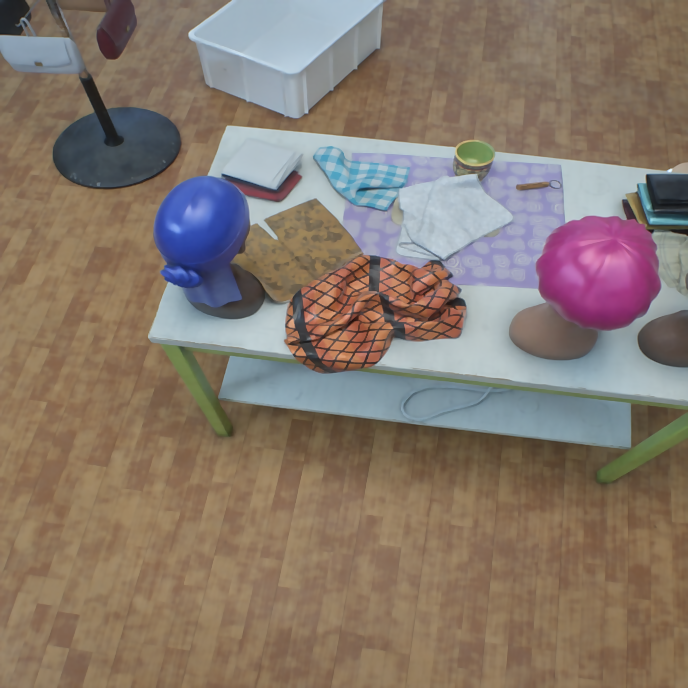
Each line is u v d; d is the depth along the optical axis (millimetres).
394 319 1442
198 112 2836
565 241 1107
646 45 3072
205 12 3165
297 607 1901
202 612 1892
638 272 1064
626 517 2025
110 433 2148
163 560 1961
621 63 3007
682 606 1900
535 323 1341
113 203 2597
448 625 1879
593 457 2117
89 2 2231
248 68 2678
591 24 3141
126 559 1961
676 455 2120
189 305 1459
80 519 2016
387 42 3060
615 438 1847
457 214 1559
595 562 1962
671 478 2084
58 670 1813
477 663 1830
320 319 1436
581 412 1883
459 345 1415
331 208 1588
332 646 1851
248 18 2912
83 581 1929
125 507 2035
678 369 1391
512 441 2142
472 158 1631
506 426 1863
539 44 3063
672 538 1994
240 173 1570
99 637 1856
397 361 1397
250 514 2028
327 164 1618
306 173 1640
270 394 1906
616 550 1978
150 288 2411
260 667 1824
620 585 1930
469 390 1914
